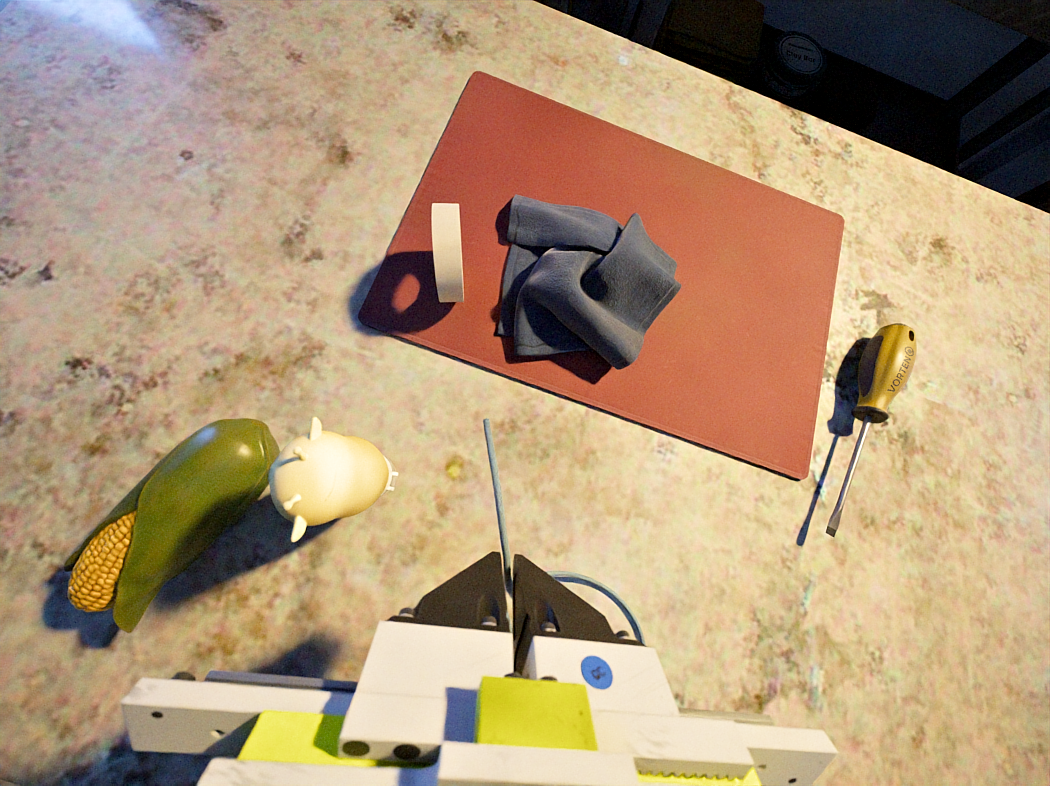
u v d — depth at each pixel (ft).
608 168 1.226
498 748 0.271
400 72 1.214
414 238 1.091
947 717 1.018
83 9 1.119
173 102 1.095
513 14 1.322
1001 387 1.262
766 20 3.507
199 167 1.065
